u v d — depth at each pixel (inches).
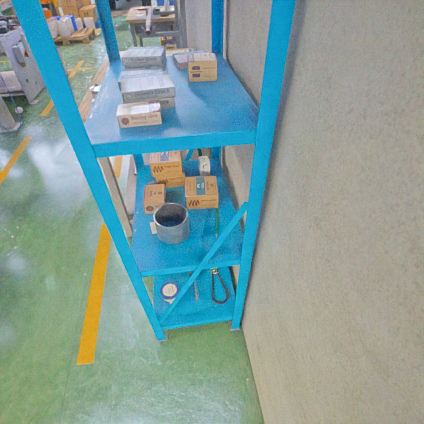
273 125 21.65
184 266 34.86
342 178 14.67
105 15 34.02
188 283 37.77
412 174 10.09
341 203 15.04
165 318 45.12
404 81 9.91
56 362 49.45
